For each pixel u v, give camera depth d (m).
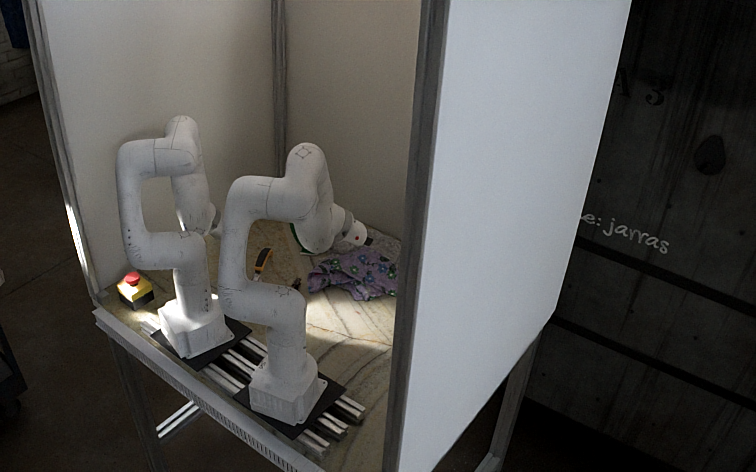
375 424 1.313
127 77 1.431
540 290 1.408
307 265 1.757
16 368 2.120
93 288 1.549
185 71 1.573
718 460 1.800
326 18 1.669
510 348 1.379
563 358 1.977
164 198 1.684
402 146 1.717
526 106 0.886
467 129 0.746
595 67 1.119
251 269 1.727
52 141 1.316
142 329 1.487
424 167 0.716
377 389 1.395
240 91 1.770
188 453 2.177
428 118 0.681
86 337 2.619
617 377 1.887
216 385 1.362
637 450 1.968
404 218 0.771
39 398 2.314
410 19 1.514
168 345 1.414
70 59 1.283
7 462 2.052
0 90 4.637
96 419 2.261
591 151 1.329
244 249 1.180
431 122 0.681
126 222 1.235
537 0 0.777
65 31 1.244
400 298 0.842
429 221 0.755
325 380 1.354
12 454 2.083
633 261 1.673
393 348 0.900
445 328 0.954
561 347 1.961
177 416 2.041
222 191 1.870
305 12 1.703
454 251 0.862
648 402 1.860
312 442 1.228
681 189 1.503
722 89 1.332
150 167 1.217
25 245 3.143
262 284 1.173
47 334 2.613
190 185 1.343
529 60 0.830
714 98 1.353
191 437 2.237
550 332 1.959
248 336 1.466
